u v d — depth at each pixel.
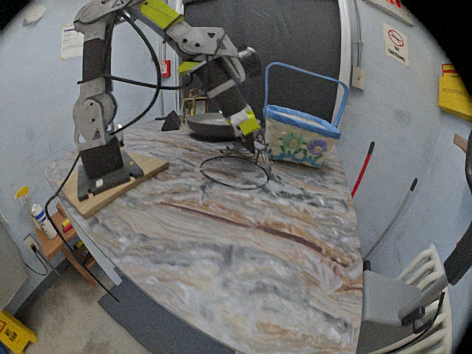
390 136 0.525
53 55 0.349
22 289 0.559
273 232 0.210
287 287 0.151
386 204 0.717
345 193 0.294
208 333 0.118
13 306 0.446
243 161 0.377
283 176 0.329
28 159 0.534
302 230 0.212
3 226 0.433
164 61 0.860
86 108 0.193
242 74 0.240
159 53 0.586
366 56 0.356
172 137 0.526
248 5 0.389
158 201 0.254
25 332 0.387
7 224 0.453
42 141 0.584
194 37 0.172
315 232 0.209
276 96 0.666
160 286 0.150
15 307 0.462
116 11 0.100
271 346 0.107
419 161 0.450
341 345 0.095
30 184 0.591
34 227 0.667
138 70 0.949
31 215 0.584
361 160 0.703
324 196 0.280
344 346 0.093
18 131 0.407
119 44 0.681
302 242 0.196
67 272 0.940
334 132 0.278
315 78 0.511
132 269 0.162
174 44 0.211
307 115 0.384
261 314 0.131
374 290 0.227
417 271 0.307
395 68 0.278
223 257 0.180
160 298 0.140
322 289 0.145
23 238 0.590
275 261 0.176
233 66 0.232
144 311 0.830
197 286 0.153
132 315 0.798
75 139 0.217
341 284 0.146
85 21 0.087
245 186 0.292
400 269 0.559
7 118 0.299
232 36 0.555
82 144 0.228
